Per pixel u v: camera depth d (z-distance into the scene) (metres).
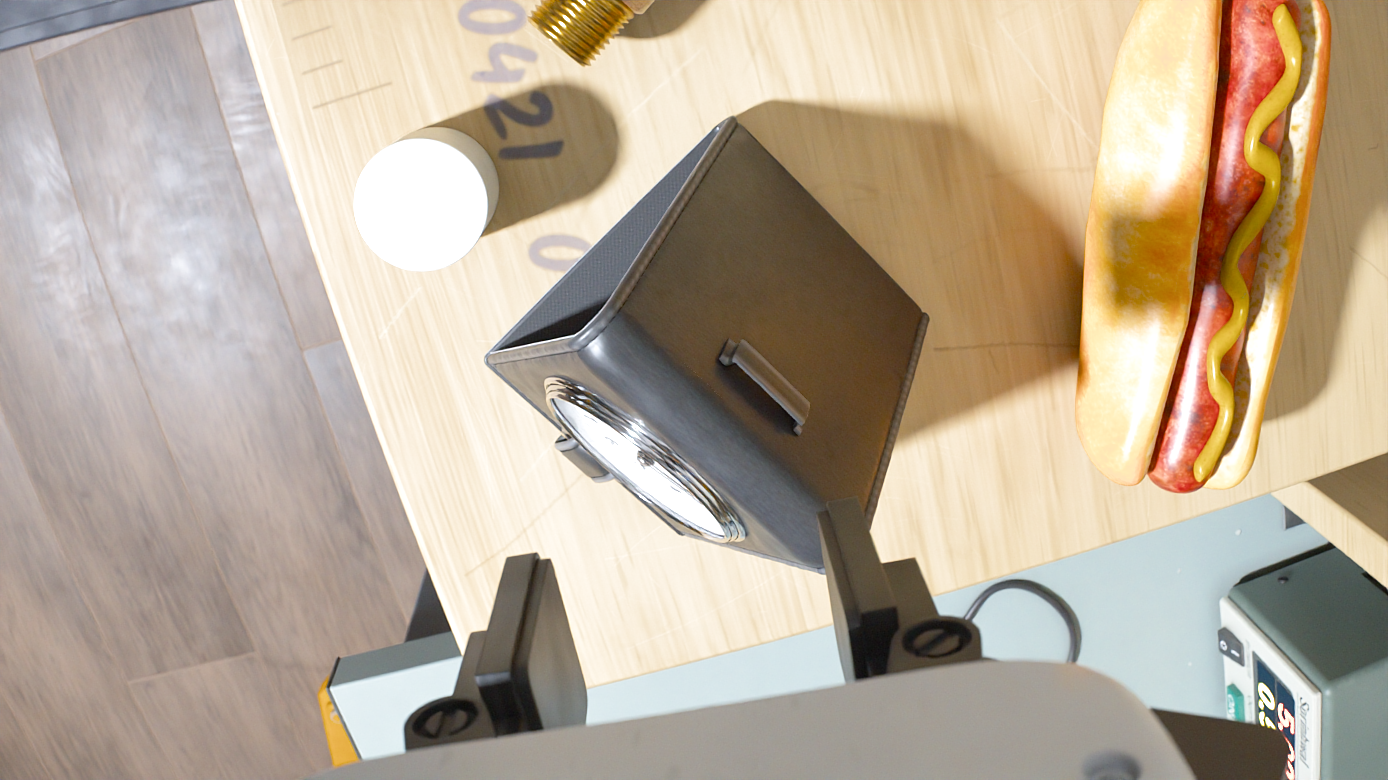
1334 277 0.346
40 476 1.259
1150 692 0.535
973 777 0.104
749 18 0.308
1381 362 0.357
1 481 1.256
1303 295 0.347
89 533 1.286
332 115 0.308
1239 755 0.127
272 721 1.385
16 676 1.341
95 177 1.157
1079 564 0.508
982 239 0.333
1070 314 0.343
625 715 0.514
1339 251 0.343
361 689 0.500
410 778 0.119
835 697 0.120
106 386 1.232
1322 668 0.434
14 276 1.181
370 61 0.304
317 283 1.217
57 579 1.302
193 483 1.277
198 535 1.298
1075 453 0.358
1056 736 0.107
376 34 0.302
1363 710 0.427
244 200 1.181
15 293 1.188
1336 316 0.350
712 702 0.515
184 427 1.255
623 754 0.117
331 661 1.363
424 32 0.303
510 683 0.160
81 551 1.293
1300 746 0.448
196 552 1.304
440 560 0.352
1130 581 0.513
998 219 0.332
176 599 1.322
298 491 1.290
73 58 1.113
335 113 0.307
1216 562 0.514
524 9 0.303
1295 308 0.348
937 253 0.334
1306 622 0.466
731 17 0.308
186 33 1.118
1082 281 0.340
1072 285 0.340
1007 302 0.340
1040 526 0.365
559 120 0.313
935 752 0.108
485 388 0.336
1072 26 0.315
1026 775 0.103
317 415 1.264
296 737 1.394
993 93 0.320
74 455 1.254
